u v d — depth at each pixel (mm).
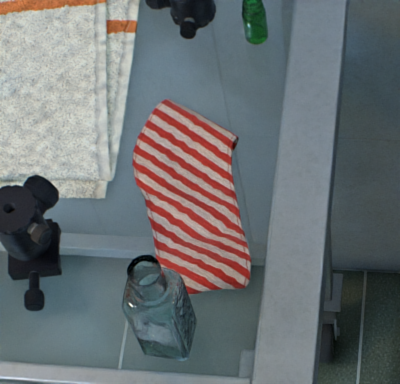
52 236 905
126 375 865
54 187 864
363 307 1816
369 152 1505
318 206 914
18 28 989
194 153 937
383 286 1828
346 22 1010
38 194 857
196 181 928
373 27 1259
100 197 928
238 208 912
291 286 886
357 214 1669
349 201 1635
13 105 956
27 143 939
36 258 898
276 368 858
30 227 841
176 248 900
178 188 927
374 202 1631
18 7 999
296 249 899
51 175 922
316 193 919
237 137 931
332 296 1672
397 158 1512
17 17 994
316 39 983
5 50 980
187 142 940
